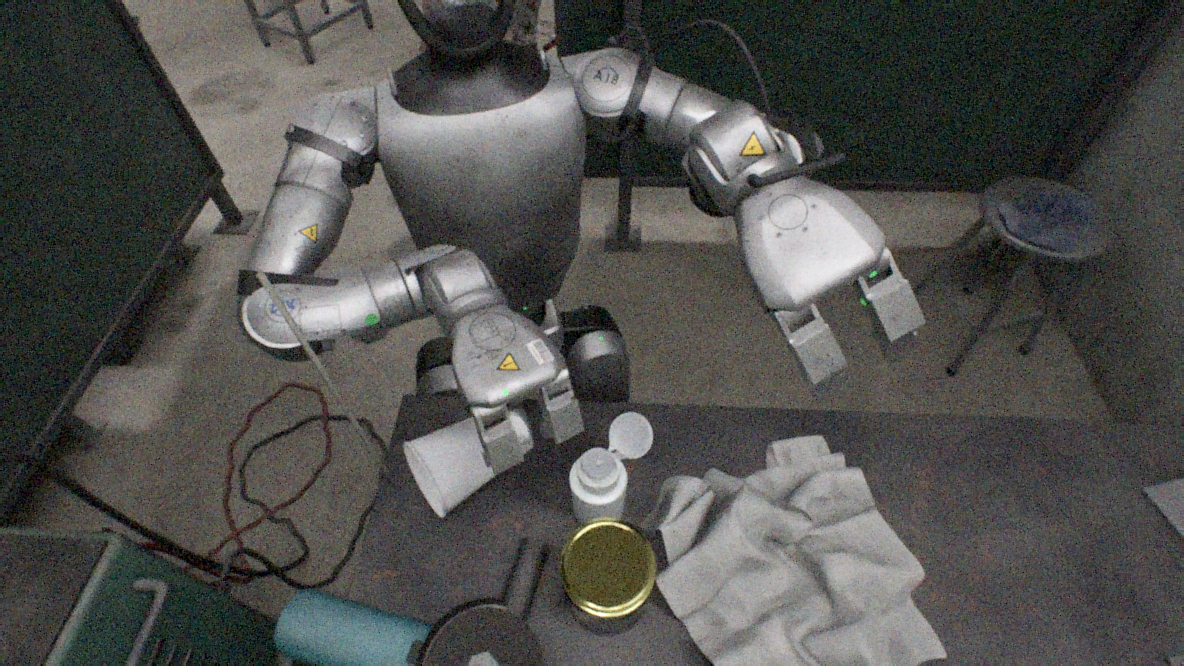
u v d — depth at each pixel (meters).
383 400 1.696
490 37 0.524
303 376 1.752
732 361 1.745
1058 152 1.703
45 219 1.395
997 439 0.707
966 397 1.653
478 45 0.527
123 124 1.606
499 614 0.535
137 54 1.645
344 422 1.657
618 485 0.603
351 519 1.492
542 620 0.602
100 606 0.659
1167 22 1.399
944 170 1.813
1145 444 0.698
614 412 0.742
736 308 1.863
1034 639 0.580
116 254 1.596
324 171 0.560
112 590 0.675
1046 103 1.629
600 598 0.526
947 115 1.673
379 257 2.036
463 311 0.506
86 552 0.669
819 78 1.611
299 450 1.609
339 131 0.566
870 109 1.672
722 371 1.725
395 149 0.584
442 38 0.523
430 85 0.576
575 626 0.598
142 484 1.562
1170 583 0.607
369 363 1.774
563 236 0.711
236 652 0.905
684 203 2.159
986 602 0.601
